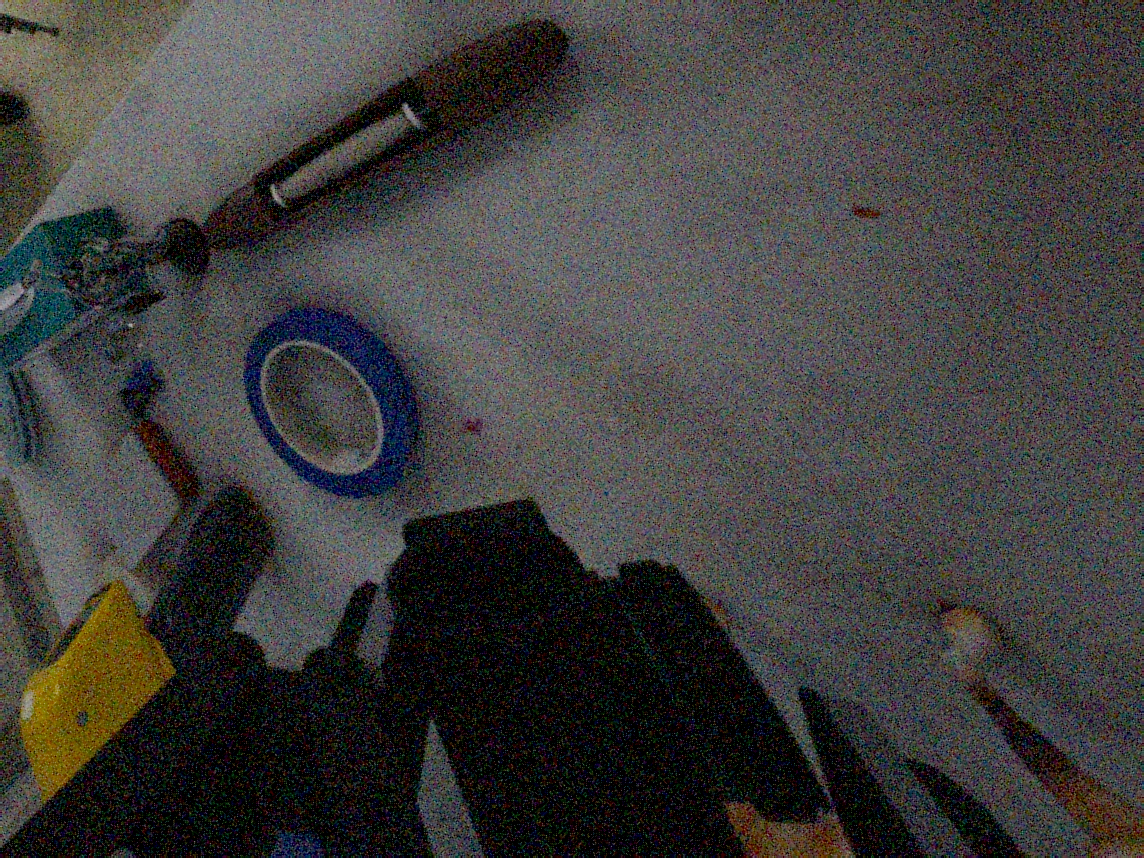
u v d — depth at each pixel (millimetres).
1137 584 155
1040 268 165
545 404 254
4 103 1776
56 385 541
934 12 177
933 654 180
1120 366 156
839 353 192
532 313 257
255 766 84
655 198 225
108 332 481
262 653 93
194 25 401
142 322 449
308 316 322
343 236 323
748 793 83
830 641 196
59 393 537
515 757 83
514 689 85
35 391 568
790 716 203
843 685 194
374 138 285
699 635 91
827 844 138
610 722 79
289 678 93
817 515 197
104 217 461
